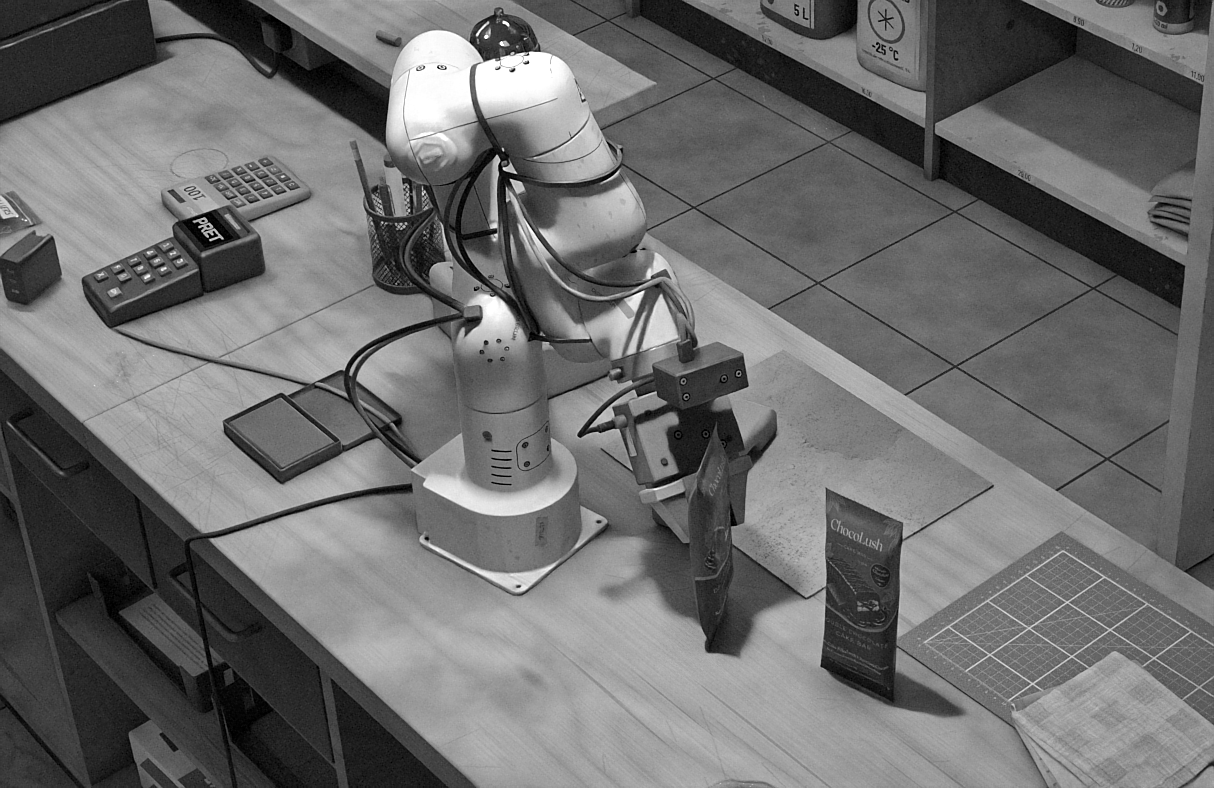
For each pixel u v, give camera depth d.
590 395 2.500
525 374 2.177
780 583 2.255
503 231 2.093
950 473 2.365
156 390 2.545
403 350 2.579
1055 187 4.248
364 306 2.648
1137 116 4.421
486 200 2.215
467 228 2.230
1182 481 3.492
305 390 2.524
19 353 2.611
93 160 2.922
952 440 2.410
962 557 2.271
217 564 2.359
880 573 2.038
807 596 2.235
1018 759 2.062
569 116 2.030
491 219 2.224
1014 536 2.290
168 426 2.495
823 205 4.460
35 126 2.994
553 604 2.249
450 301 2.151
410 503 2.376
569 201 2.065
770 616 2.220
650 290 2.135
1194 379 3.384
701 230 4.415
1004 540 2.287
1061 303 4.177
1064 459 3.841
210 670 2.463
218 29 3.168
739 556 2.288
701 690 2.148
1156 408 3.932
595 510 2.353
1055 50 4.567
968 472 2.365
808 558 2.277
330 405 2.504
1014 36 4.470
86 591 3.087
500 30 2.706
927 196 4.466
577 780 2.069
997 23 4.422
